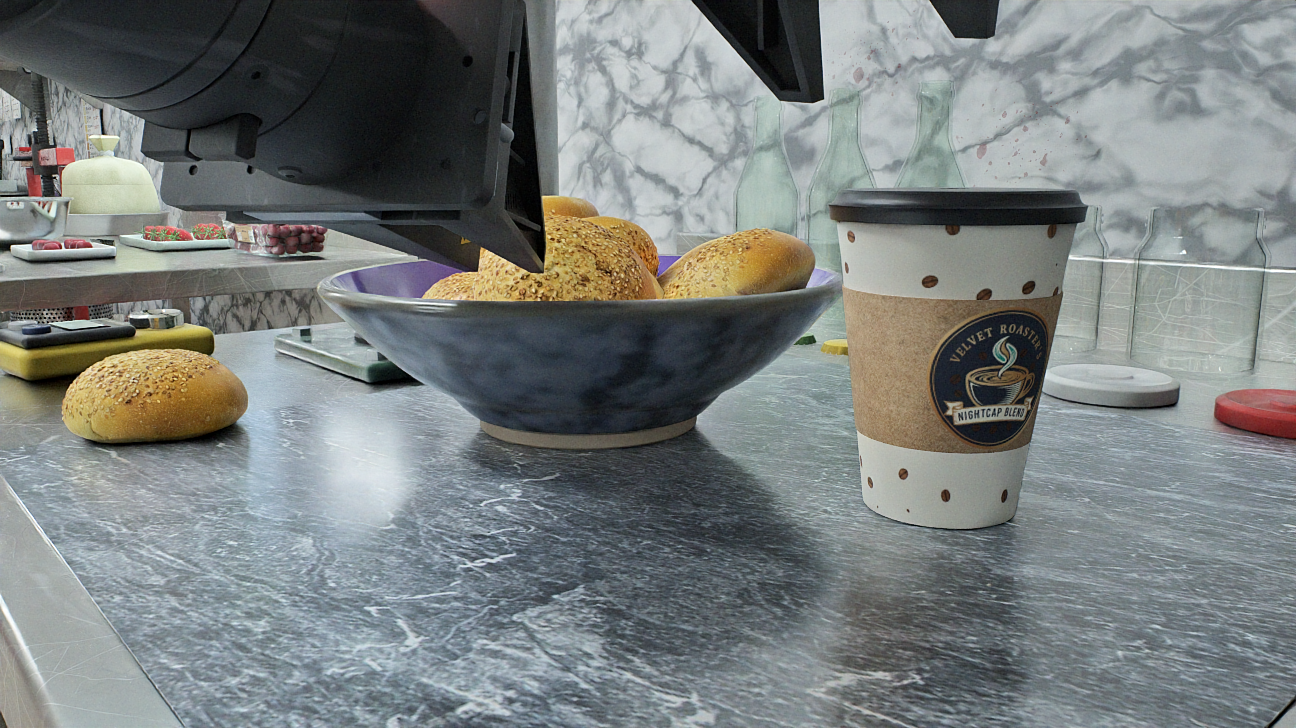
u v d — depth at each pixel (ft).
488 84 0.795
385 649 0.803
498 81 0.802
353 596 0.904
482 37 0.803
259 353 2.188
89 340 1.949
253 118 0.713
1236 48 2.132
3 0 0.548
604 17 3.713
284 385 1.849
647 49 3.553
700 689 0.739
